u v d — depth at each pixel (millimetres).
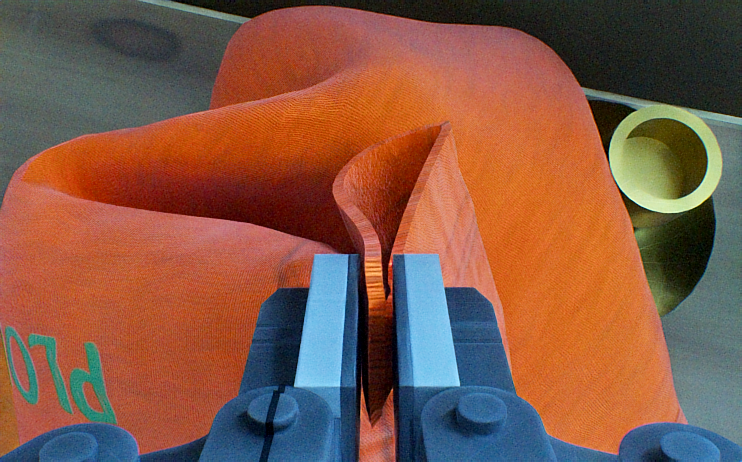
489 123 212
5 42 308
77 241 187
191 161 204
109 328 172
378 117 196
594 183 224
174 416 166
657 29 348
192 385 159
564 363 225
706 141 242
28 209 201
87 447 80
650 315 235
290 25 242
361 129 197
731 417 292
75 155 211
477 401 86
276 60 238
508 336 218
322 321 106
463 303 118
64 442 81
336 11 250
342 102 197
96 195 219
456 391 90
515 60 247
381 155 186
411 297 111
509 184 210
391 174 188
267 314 116
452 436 83
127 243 179
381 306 114
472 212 189
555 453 89
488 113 214
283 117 198
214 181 207
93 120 304
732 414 292
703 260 296
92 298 176
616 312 226
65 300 181
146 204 223
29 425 206
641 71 385
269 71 240
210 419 160
